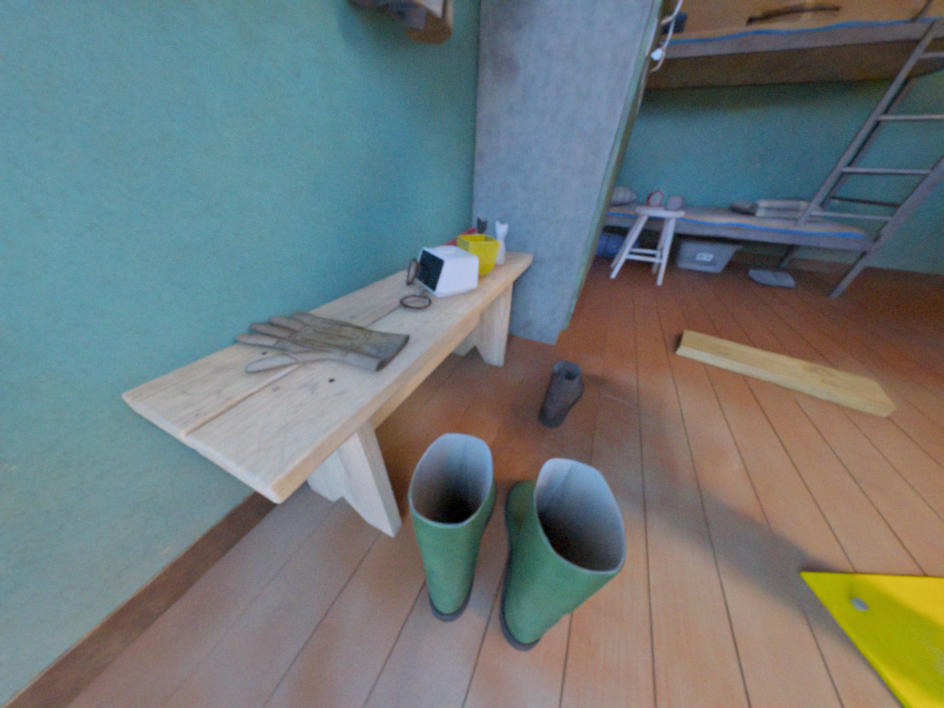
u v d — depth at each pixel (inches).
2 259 10.06
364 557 21.44
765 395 39.15
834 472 29.18
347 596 19.41
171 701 15.42
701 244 85.34
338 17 17.87
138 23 11.24
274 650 17.16
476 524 10.57
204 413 12.15
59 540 13.29
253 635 17.66
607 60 28.20
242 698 15.59
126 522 15.38
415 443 30.23
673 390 39.31
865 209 83.79
